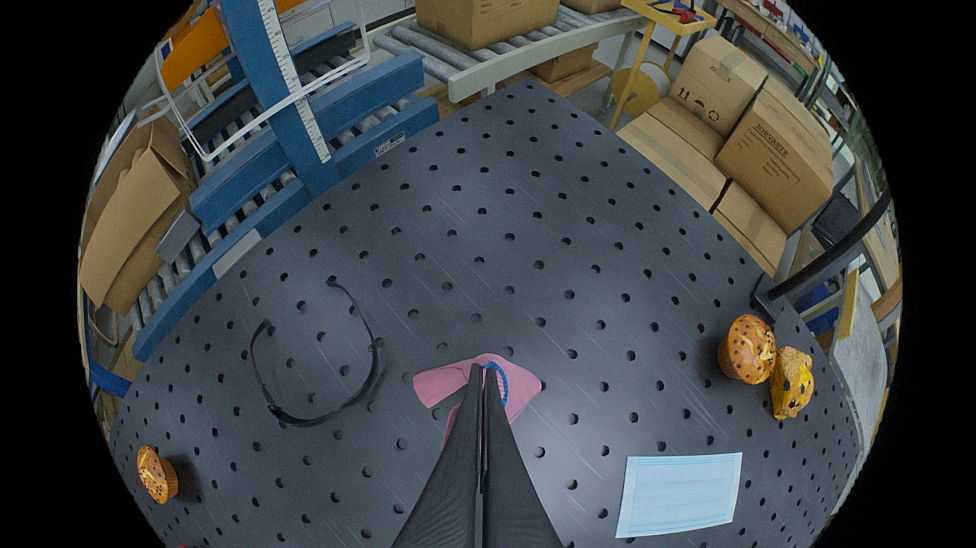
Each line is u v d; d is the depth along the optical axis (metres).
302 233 0.430
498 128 0.513
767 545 0.273
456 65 0.899
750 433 0.350
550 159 0.492
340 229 0.435
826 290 0.940
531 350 0.384
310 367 0.364
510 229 0.441
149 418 0.308
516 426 0.352
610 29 1.074
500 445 0.114
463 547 0.079
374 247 0.425
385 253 0.422
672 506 0.313
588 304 0.407
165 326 0.576
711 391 0.369
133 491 0.229
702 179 0.988
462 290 0.408
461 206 0.452
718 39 0.981
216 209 0.595
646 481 0.328
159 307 0.565
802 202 0.803
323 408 0.348
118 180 0.462
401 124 0.780
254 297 0.392
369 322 0.388
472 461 0.107
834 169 1.860
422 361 0.374
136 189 0.403
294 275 0.406
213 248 0.627
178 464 0.292
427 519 0.085
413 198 0.455
